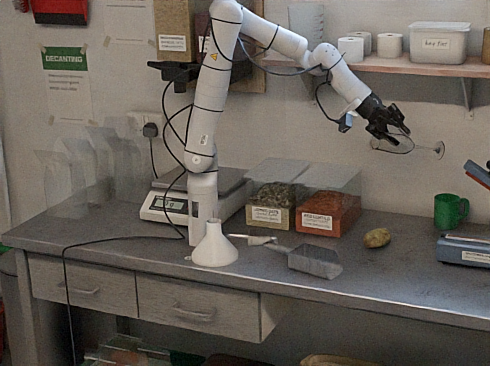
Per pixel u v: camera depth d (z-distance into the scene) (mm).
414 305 2168
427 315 2159
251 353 3246
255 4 2768
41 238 2674
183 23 2689
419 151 2706
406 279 2310
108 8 3032
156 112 3085
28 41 3232
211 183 2511
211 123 2421
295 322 3114
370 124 2484
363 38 2569
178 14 2686
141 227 2733
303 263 2349
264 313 2469
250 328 2460
